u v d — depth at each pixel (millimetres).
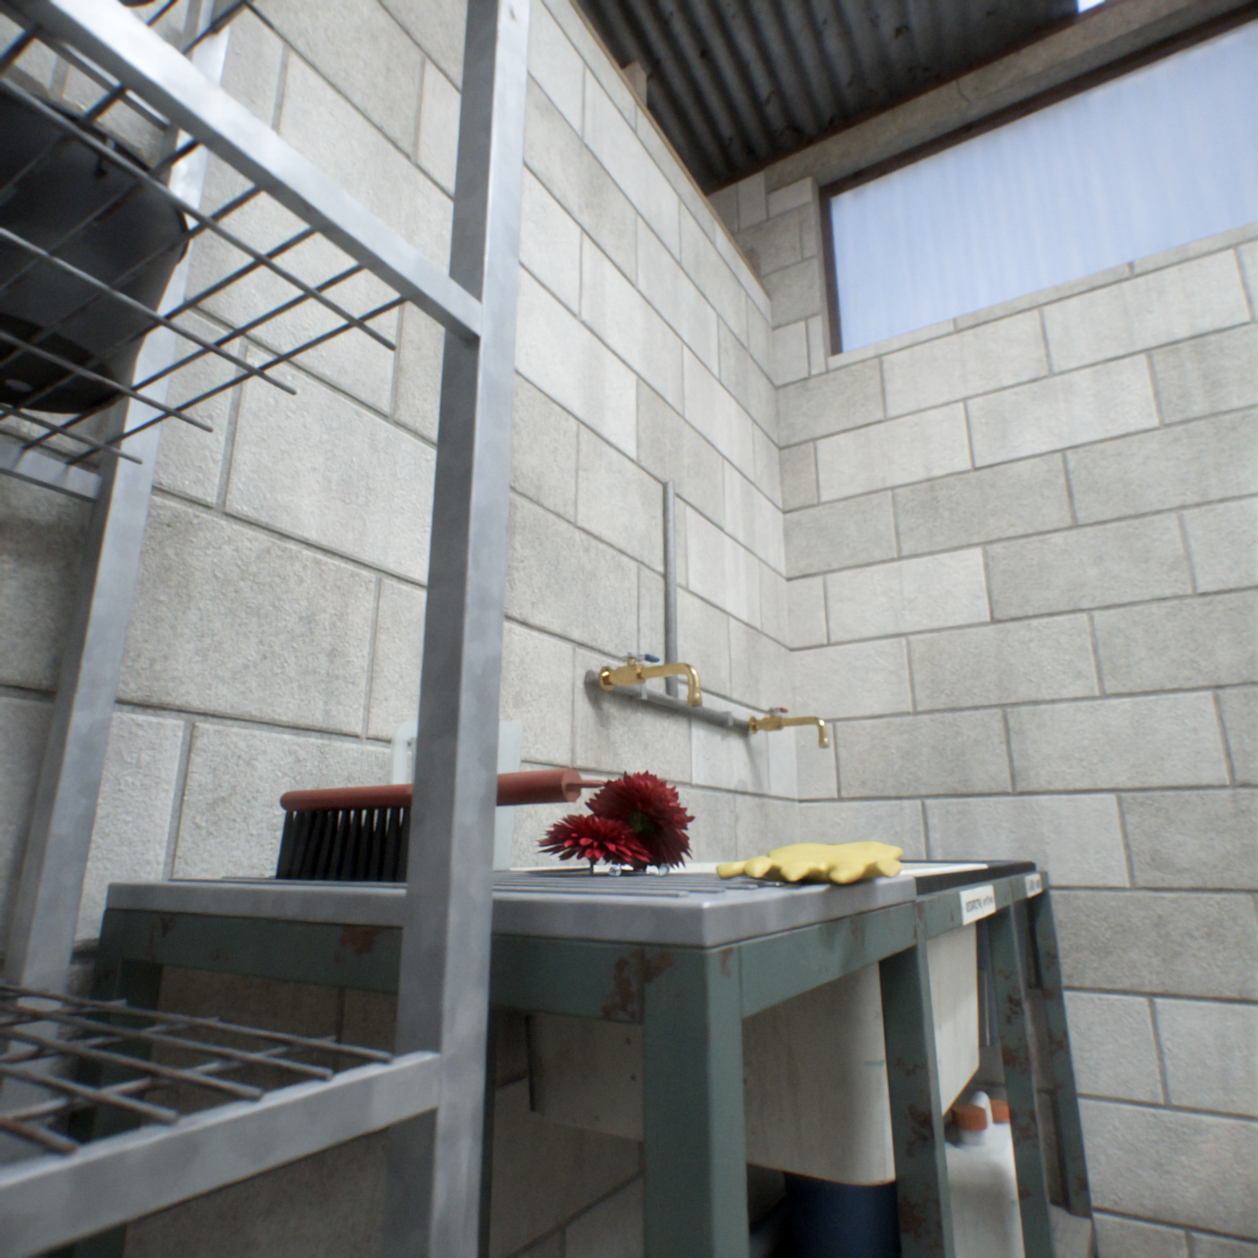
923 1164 639
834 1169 724
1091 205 2103
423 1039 354
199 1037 698
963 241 2271
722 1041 358
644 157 1779
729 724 1679
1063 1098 1572
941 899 781
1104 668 1759
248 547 805
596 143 1587
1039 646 1837
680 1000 359
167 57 301
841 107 2482
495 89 490
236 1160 266
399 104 1098
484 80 497
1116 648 1756
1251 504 1686
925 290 2309
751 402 2160
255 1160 272
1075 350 1943
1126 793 1690
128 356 533
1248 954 1526
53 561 652
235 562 790
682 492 1704
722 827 1642
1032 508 1913
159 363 689
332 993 816
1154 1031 1577
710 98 2495
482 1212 860
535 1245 1020
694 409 1823
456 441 434
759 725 1769
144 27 295
